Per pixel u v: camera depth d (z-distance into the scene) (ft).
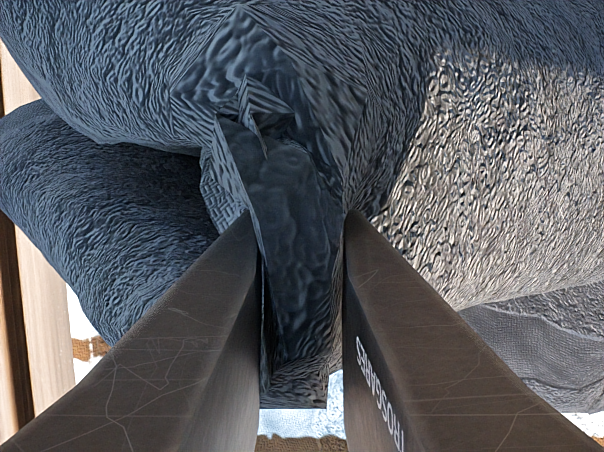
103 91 0.471
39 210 0.666
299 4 0.421
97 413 0.289
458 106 0.475
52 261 0.652
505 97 0.512
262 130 0.379
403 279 0.358
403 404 0.296
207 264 0.368
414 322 0.333
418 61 0.449
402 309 0.340
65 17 0.493
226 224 0.459
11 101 1.183
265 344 0.412
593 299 0.988
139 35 0.443
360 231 0.391
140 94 0.443
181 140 0.441
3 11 0.546
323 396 0.425
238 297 0.347
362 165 0.399
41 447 0.275
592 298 0.989
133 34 0.447
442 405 0.293
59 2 0.496
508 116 0.513
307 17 0.414
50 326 1.220
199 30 0.420
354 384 0.367
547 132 0.548
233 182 0.387
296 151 0.373
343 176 0.381
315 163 0.382
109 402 0.294
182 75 0.403
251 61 0.387
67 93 0.510
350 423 0.381
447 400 0.295
